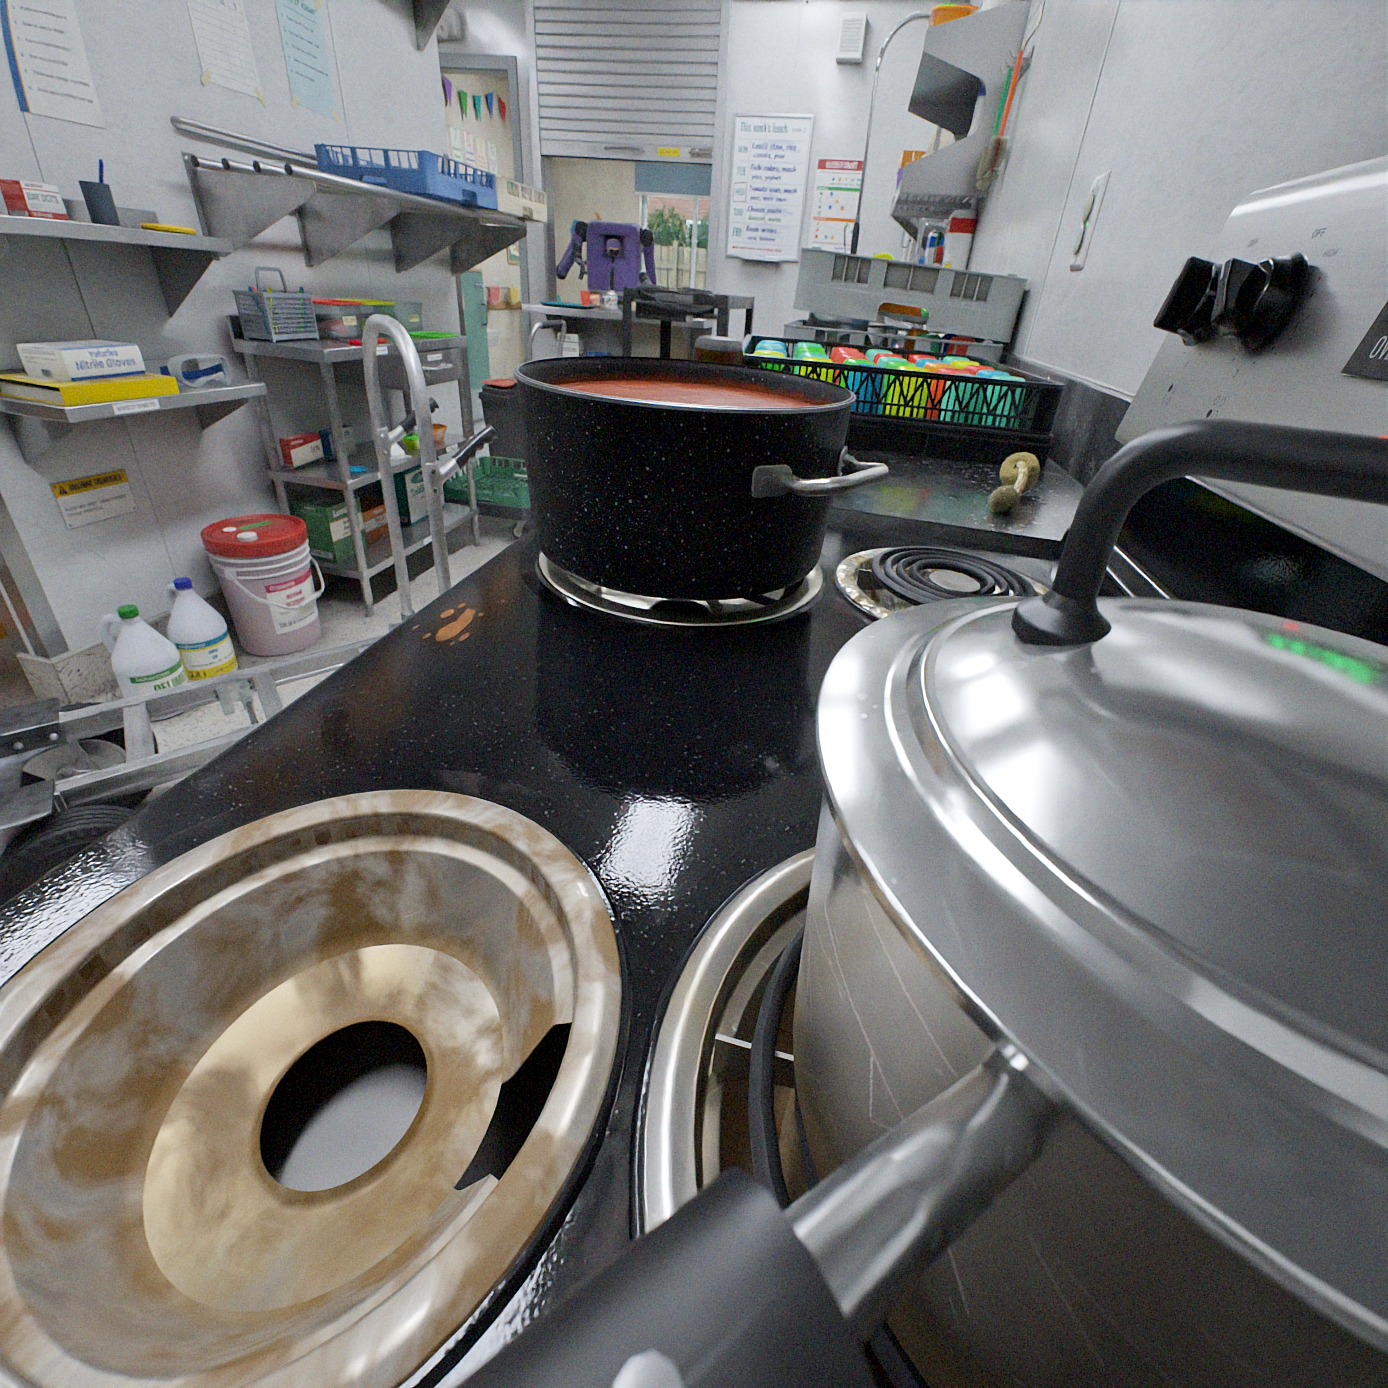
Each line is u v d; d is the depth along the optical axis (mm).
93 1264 172
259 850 256
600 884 253
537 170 4233
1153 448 118
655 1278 55
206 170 1982
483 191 2573
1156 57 893
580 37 3896
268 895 255
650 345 4568
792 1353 52
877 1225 63
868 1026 121
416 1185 204
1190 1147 72
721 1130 192
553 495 440
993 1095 85
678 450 389
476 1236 156
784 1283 56
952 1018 97
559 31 3909
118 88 1781
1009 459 799
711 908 249
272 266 2302
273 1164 230
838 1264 59
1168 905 89
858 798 119
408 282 3001
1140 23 971
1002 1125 81
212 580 2244
